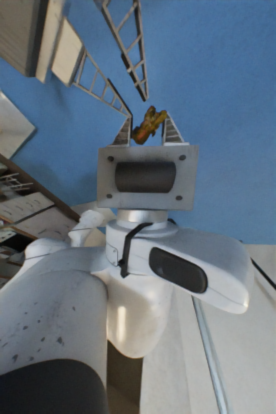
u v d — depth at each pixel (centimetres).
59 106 28.6
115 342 8.9
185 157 8.1
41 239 38.5
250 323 40.5
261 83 19.4
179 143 9.7
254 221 44.9
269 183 32.2
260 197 36.2
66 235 204.2
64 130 33.1
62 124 31.9
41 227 169.4
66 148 37.6
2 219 132.0
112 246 8.3
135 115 26.6
